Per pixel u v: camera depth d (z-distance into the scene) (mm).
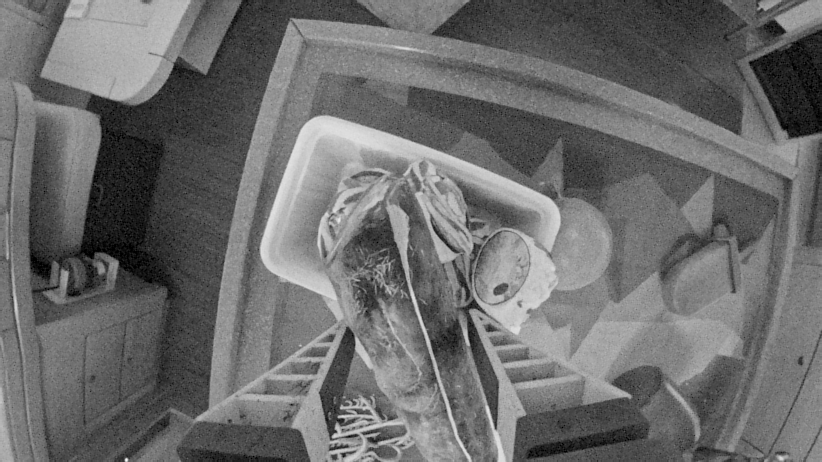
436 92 298
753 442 696
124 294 941
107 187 941
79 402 746
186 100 1189
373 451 315
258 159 286
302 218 255
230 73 1190
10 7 596
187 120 1194
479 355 142
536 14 1184
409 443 308
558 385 102
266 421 104
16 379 486
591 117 301
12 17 627
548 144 301
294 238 253
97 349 814
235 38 1178
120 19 790
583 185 303
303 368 130
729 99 1205
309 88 297
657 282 309
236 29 1176
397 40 281
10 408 461
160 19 794
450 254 204
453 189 227
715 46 1191
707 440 322
